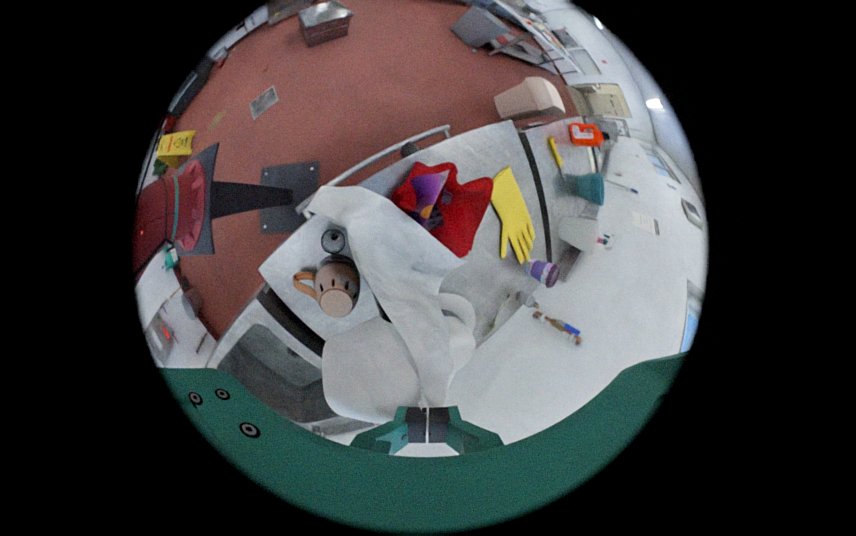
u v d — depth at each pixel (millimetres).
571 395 228
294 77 576
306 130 824
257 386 332
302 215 975
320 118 834
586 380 228
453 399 463
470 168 360
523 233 475
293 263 271
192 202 90
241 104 412
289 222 946
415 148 346
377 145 1055
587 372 249
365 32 568
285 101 650
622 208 562
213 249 165
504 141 378
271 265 252
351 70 758
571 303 508
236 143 560
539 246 547
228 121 406
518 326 595
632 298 263
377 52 745
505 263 482
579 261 621
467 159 352
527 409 293
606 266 477
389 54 790
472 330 495
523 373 421
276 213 889
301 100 711
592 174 504
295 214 952
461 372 554
